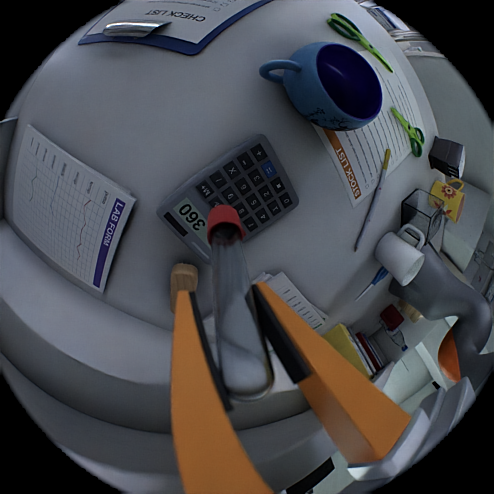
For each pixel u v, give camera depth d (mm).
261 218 196
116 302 248
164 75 100
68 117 81
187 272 200
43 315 118
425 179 226
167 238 205
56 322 136
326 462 300
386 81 112
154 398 180
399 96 125
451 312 196
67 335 141
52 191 114
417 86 98
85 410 75
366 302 434
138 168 152
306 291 319
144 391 179
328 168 192
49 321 124
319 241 255
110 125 114
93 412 83
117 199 153
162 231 198
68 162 107
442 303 227
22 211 97
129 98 104
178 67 98
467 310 140
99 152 126
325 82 122
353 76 102
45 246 144
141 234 194
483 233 412
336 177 201
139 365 212
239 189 173
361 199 227
